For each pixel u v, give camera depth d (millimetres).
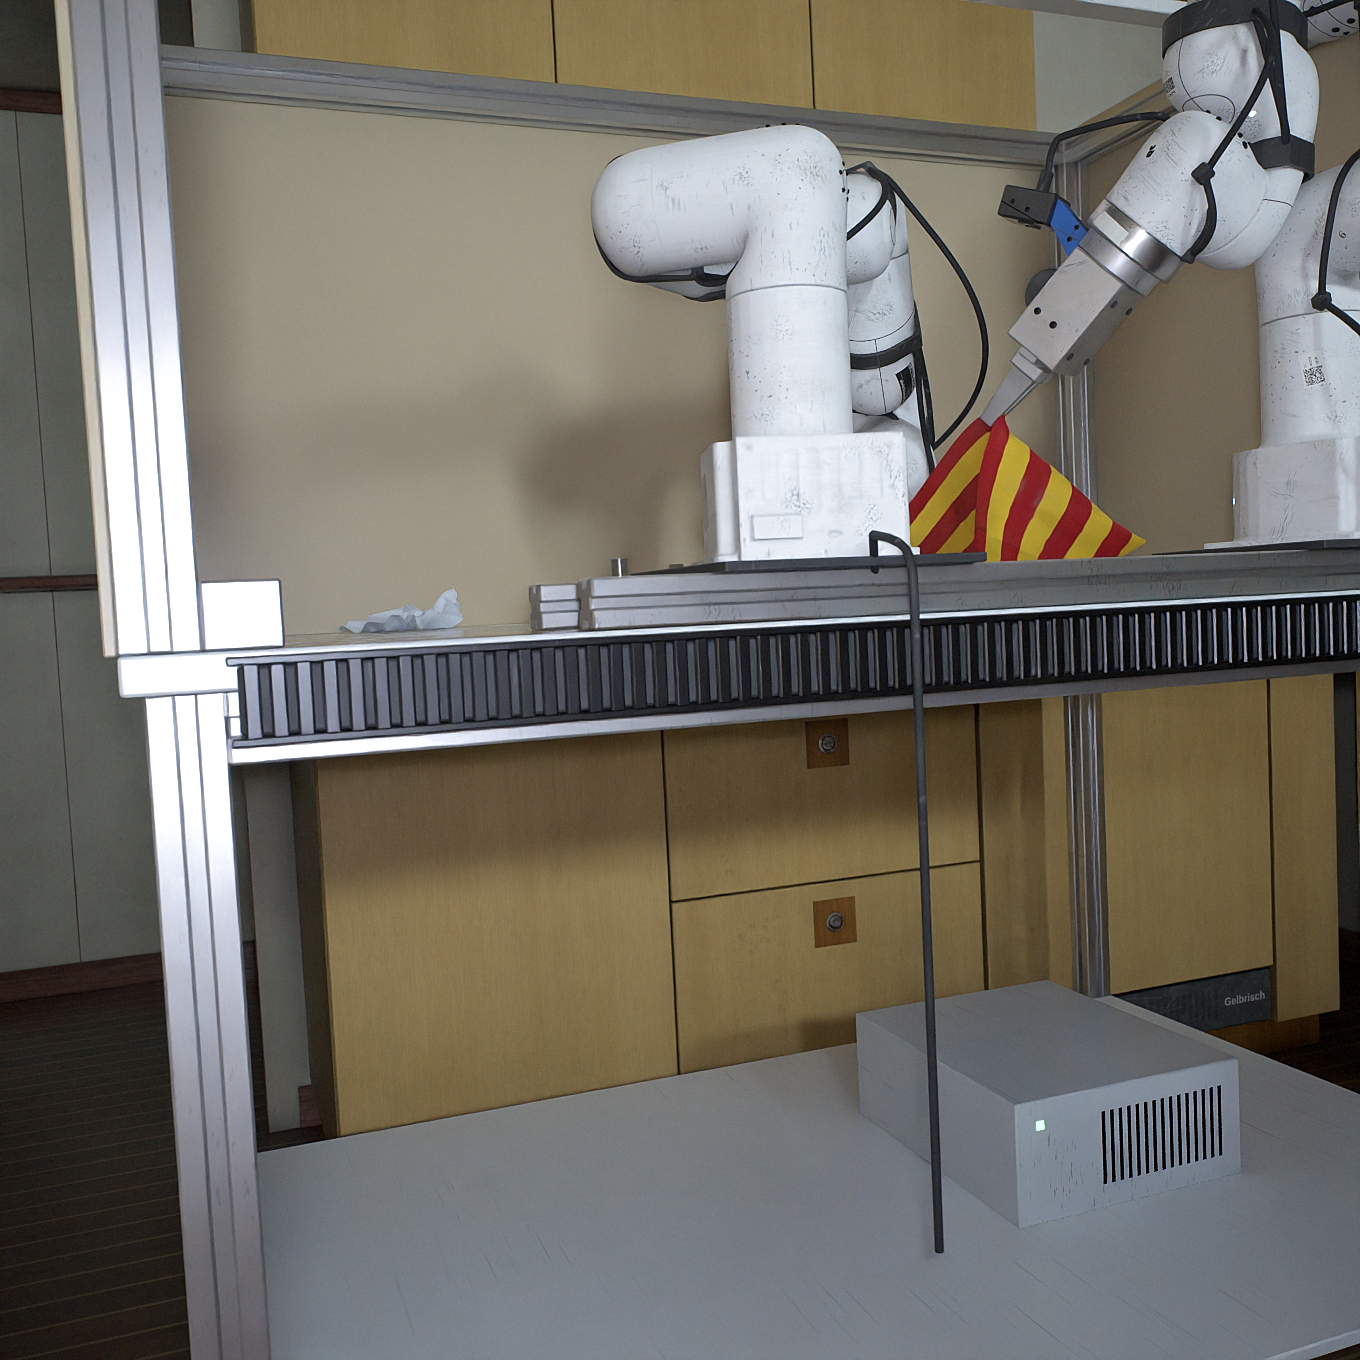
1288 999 2193
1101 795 1874
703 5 1981
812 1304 1100
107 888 3037
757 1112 1521
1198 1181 1285
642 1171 1376
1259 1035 2257
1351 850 2756
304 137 1499
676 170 835
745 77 2009
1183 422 1695
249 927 3153
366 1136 1506
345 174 1517
